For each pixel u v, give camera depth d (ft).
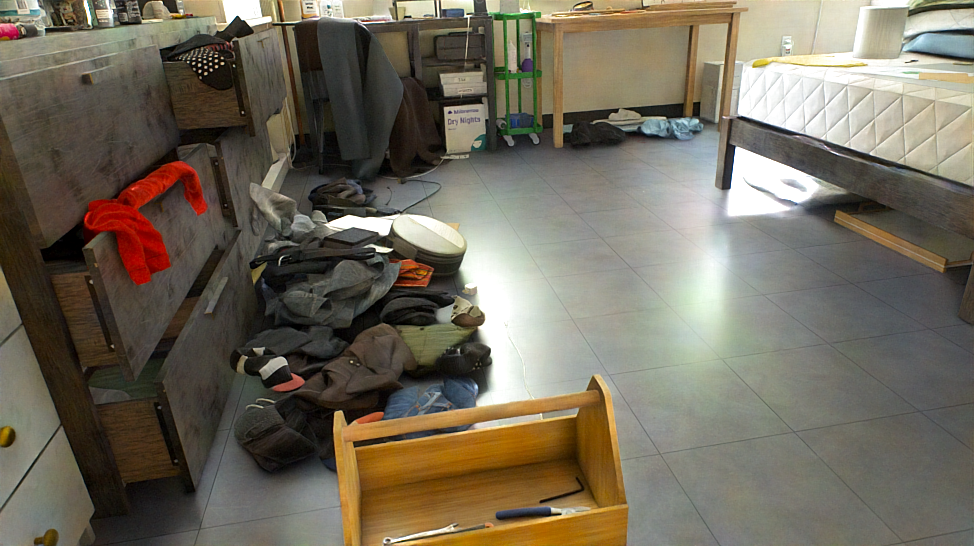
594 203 9.362
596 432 3.725
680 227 8.279
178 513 4.023
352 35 10.202
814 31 14.752
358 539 3.547
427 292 6.138
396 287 6.325
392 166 11.291
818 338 5.591
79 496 3.626
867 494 3.895
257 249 8.275
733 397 4.862
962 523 3.657
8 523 2.978
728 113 13.100
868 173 6.734
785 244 7.586
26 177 3.218
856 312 5.987
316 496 4.103
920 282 6.497
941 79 6.414
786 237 7.788
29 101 3.328
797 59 8.430
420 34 13.270
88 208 3.847
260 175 7.631
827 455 4.227
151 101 5.145
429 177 11.131
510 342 5.781
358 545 3.511
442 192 10.252
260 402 4.750
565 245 7.892
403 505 3.954
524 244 7.988
